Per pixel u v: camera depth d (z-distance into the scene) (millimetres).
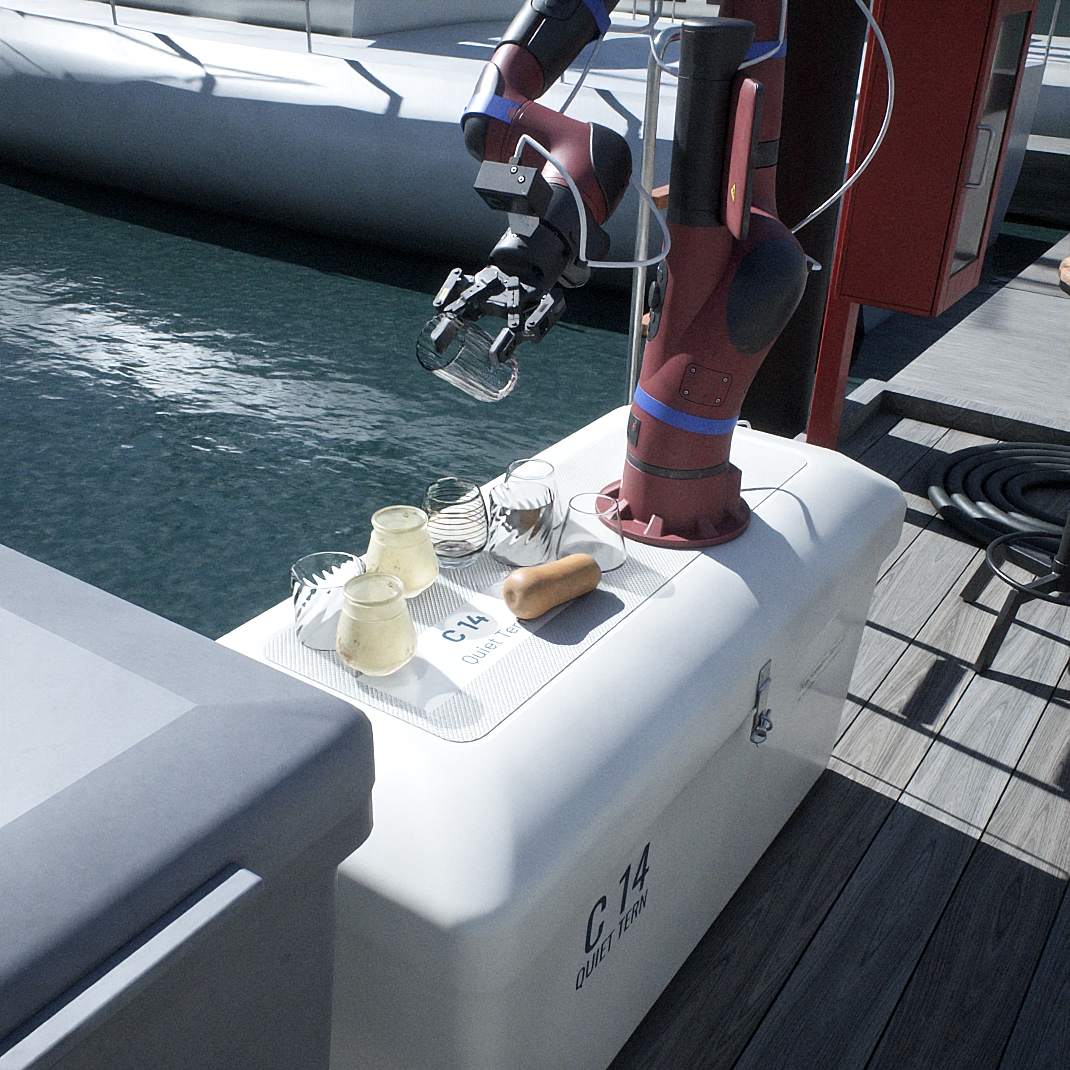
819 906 1822
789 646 1509
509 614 1357
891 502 1785
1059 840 1971
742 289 1396
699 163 1342
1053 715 2282
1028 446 3353
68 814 657
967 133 2472
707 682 1340
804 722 1801
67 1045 569
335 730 751
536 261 1240
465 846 1064
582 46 1417
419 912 1054
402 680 1236
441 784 1103
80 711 735
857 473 1771
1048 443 3425
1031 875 1896
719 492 1539
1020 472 3204
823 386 3019
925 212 2582
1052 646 2501
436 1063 1183
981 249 2831
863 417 3538
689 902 1583
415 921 1058
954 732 2224
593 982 1340
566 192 1274
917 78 2481
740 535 1556
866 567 1727
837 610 1660
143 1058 705
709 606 1411
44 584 883
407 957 1089
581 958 1274
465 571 1443
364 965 1177
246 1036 799
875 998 1670
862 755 2154
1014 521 2921
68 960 596
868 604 1904
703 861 1572
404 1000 1163
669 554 1498
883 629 2539
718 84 1298
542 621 1346
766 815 1797
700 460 1495
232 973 754
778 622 1474
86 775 682
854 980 1697
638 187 1376
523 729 1176
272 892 728
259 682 782
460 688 1226
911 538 2917
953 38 2413
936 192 2552
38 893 612
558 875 1098
